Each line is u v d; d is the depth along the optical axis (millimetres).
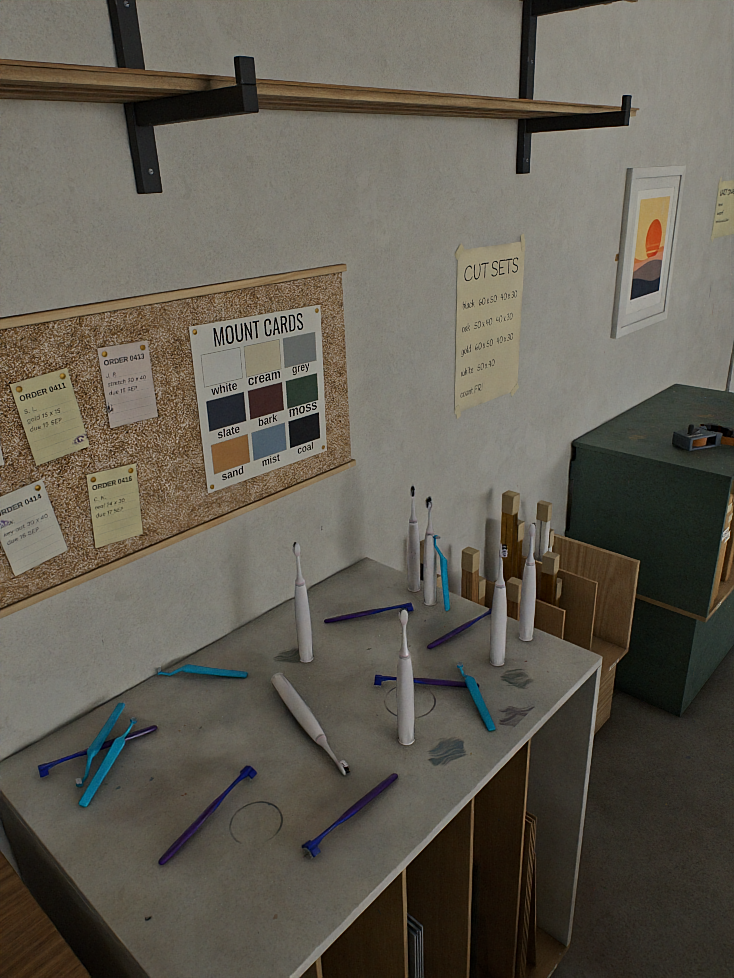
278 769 1107
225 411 1288
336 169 1356
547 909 1646
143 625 1289
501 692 1251
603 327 2346
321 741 1138
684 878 1898
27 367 1016
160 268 1141
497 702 1228
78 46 972
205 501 1307
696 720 2430
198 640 1394
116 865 962
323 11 1247
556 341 2140
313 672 1320
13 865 1214
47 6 933
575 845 1517
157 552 1272
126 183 1067
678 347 2884
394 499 1745
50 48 948
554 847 1563
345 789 1066
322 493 1550
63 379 1056
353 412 1559
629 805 2119
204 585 1371
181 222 1148
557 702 1223
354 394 1547
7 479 1034
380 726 1185
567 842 1530
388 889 1087
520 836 1370
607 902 1844
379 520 1722
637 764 2262
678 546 2239
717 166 2717
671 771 2231
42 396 1040
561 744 1451
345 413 1524
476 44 1557
